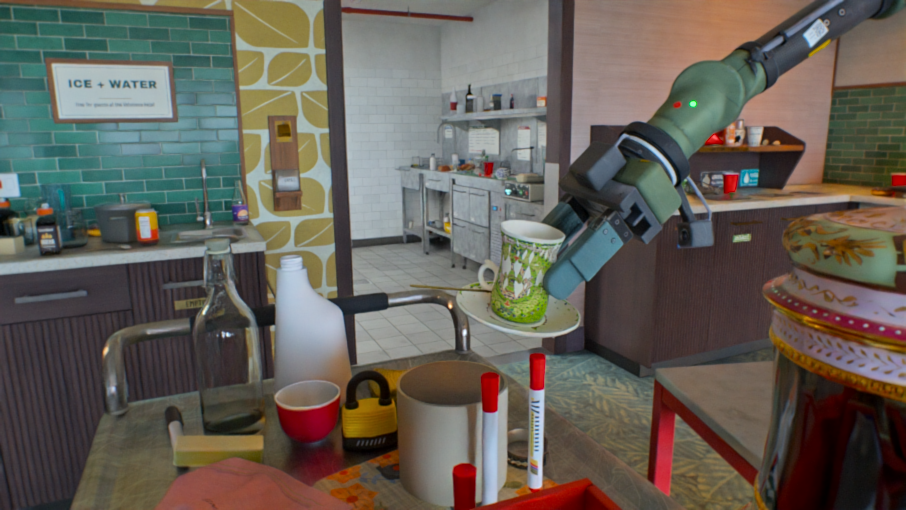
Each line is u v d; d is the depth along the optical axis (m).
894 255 0.202
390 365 0.864
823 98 3.984
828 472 0.232
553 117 3.174
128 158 2.321
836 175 4.033
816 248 0.226
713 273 3.043
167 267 1.903
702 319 3.073
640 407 2.731
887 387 0.207
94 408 1.889
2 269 1.694
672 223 2.857
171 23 2.294
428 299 0.966
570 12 3.025
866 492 0.221
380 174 6.684
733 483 2.124
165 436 0.674
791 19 0.506
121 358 0.726
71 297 1.802
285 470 0.603
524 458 0.594
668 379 0.821
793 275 0.259
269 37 2.464
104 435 0.658
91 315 1.836
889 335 0.201
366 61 6.374
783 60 0.499
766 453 0.276
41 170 2.206
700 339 3.095
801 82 3.864
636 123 0.496
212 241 0.633
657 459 0.863
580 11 3.064
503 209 4.608
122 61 2.237
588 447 0.627
